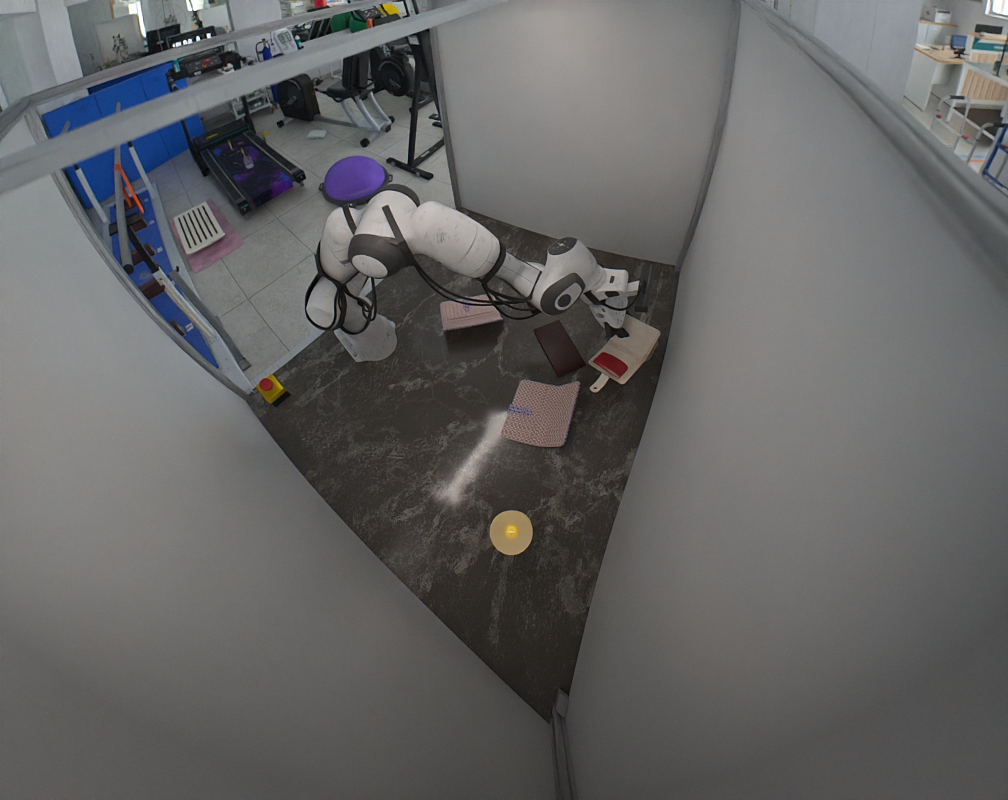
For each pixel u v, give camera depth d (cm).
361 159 271.7
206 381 33.5
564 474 34.2
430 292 95.7
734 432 14.0
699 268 64.1
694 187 86.2
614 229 103.9
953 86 185.4
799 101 30.3
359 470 33.5
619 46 89.2
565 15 95.1
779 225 28.0
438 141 335.4
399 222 55.2
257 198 215.8
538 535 21.1
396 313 86.2
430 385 61.3
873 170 13.3
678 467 18.3
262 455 25.2
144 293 101.8
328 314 54.6
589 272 61.2
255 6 426.6
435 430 47.4
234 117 399.8
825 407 7.2
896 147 10.1
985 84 146.0
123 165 212.1
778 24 36.2
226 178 232.7
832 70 20.2
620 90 92.0
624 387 55.6
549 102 104.8
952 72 189.6
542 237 119.6
